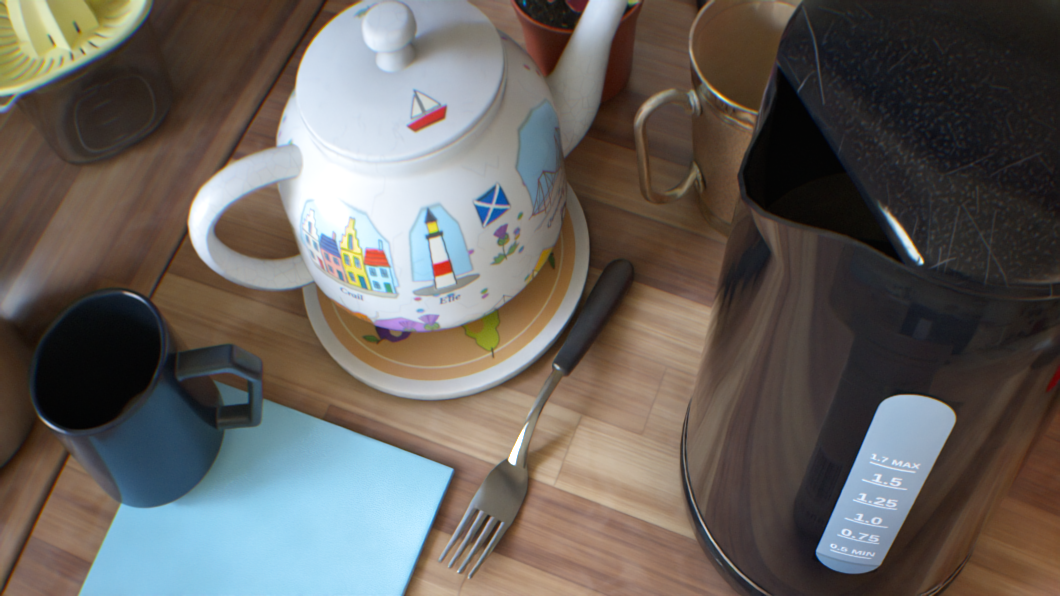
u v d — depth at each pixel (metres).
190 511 0.533
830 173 0.430
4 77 0.525
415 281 0.488
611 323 0.570
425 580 0.526
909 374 0.315
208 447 0.515
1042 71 0.279
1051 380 0.321
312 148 0.464
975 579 0.527
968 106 0.275
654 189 0.597
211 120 0.617
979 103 0.275
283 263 0.531
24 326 0.574
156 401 0.460
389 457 0.542
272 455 0.543
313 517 0.532
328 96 0.448
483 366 0.551
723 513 0.475
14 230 0.595
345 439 0.545
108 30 0.540
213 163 0.607
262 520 0.532
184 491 0.518
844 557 0.433
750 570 0.490
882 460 0.360
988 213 0.270
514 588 0.525
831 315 0.313
